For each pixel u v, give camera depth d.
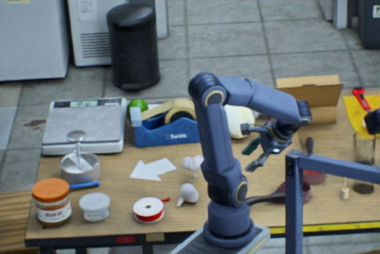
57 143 3.190
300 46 5.890
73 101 3.435
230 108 3.219
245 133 2.576
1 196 3.917
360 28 5.896
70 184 3.067
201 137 2.464
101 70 5.751
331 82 3.138
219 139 2.413
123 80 5.510
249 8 6.393
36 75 5.597
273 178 3.045
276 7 6.386
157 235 2.843
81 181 3.054
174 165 3.135
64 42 5.663
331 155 3.140
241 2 6.480
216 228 2.593
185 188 2.927
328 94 3.191
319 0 6.390
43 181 2.902
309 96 3.194
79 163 3.079
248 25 6.174
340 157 3.127
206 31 6.129
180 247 2.613
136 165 3.146
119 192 3.021
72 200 2.996
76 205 2.973
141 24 5.346
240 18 6.268
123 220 2.896
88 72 5.737
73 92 5.539
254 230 2.626
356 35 5.983
